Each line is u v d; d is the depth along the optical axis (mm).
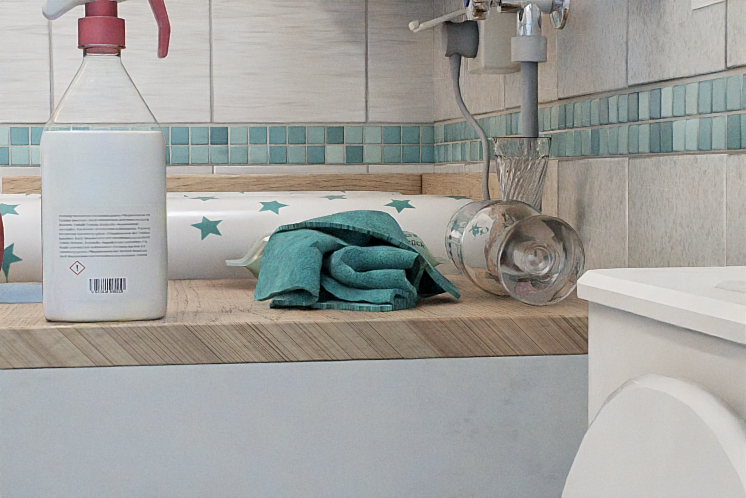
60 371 988
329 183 1919
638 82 1151
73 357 989
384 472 1024
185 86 1908
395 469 1025
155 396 998
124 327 993
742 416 616
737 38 959
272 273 1129
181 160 1912
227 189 1899
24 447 986
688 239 1051
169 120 1907
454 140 1828
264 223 1428
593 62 1264
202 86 1911
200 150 1915
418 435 1027
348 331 1016
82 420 991
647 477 669
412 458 1027
